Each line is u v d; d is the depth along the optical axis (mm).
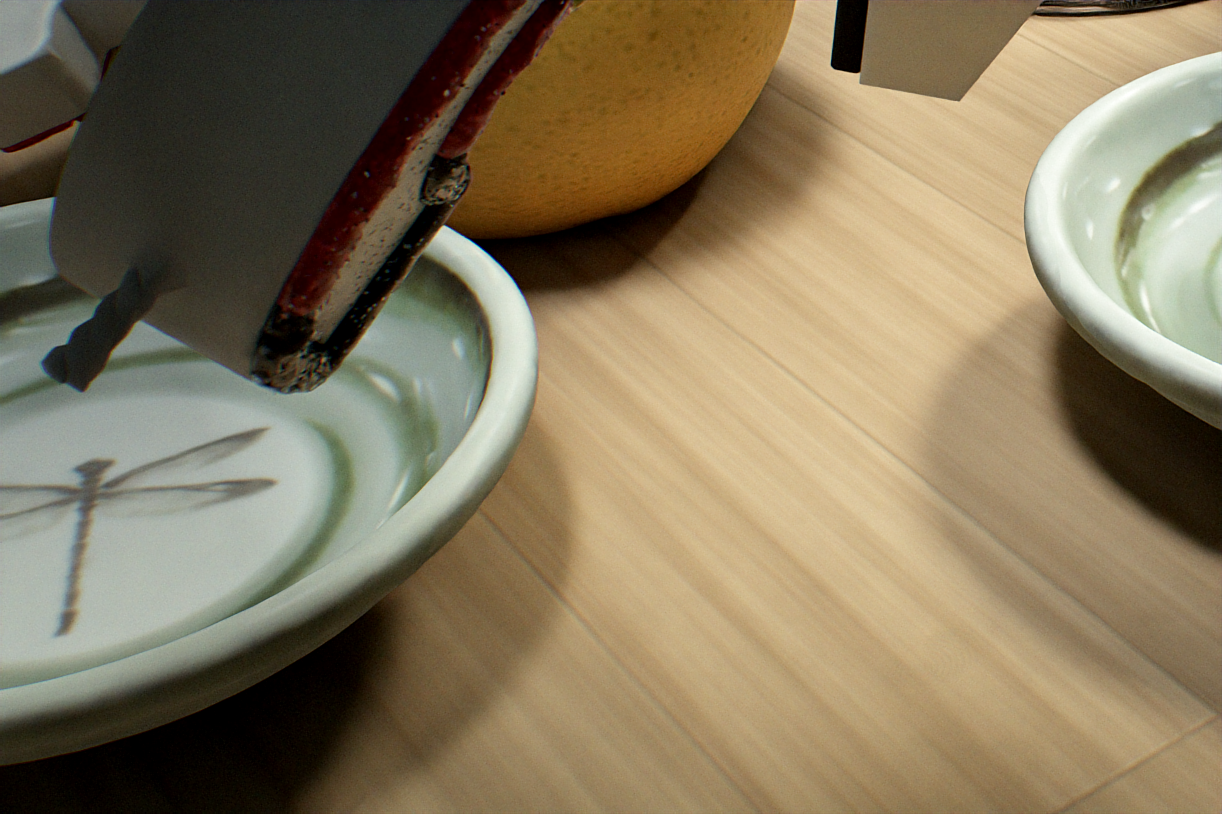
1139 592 226
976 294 280
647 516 238
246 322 104
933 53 132
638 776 203
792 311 277
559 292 282
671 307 278
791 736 207
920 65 132
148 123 98
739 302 279
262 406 243
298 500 227
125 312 101
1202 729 207
